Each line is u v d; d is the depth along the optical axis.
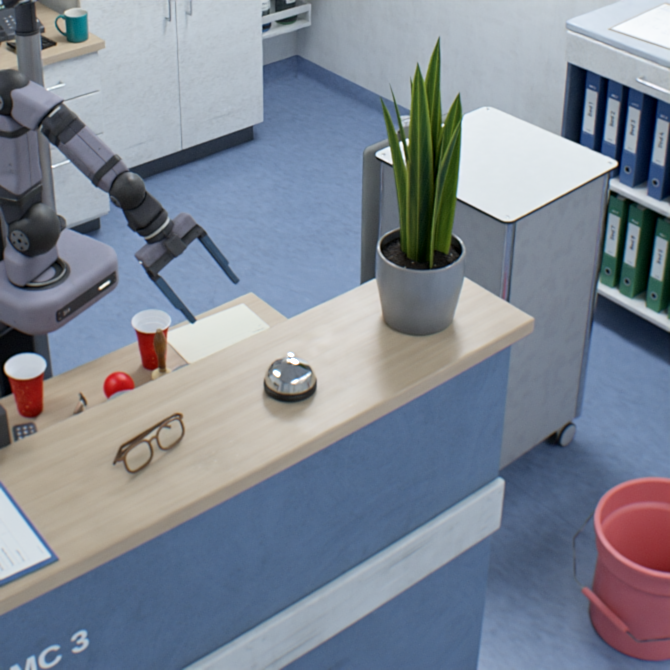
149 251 2.344
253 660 1.927
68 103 4.182
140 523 1.661
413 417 2.019
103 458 1.784
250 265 4.284
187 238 2.376
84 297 2.534
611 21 3.686
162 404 1.901
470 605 2.346
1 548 1.606
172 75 4.719
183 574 1.781
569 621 2.809
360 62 5.367
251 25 4.890
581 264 3.137
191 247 4.393
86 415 1.875
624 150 3.678
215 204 4.673
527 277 2.984
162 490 1.722
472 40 4.777
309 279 4.200
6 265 2.504
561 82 4.456
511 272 2.920
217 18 4.773
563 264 3.077
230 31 4.832
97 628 1.702
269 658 1.953
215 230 4.500
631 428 3.453
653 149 3.587
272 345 2.042
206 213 4.612
